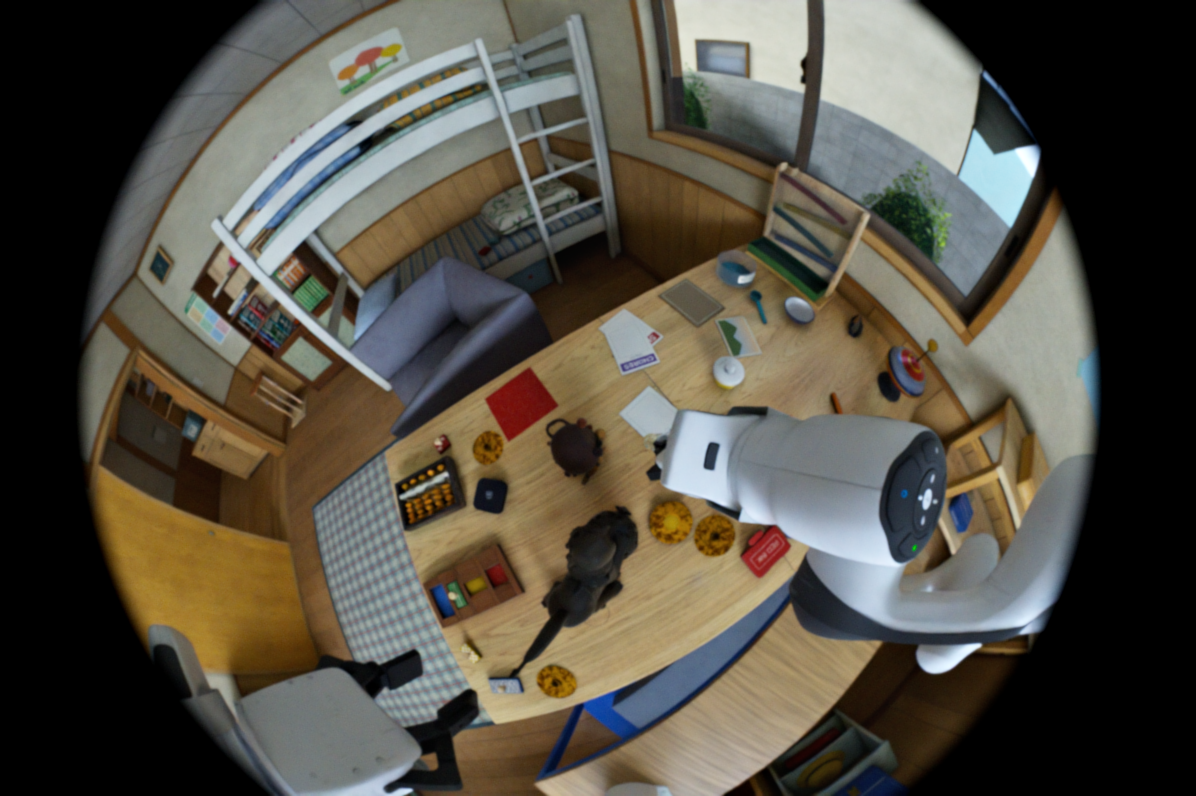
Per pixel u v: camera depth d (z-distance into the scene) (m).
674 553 0.530
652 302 0.838
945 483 0.071
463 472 0.692
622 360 0.756
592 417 0.703
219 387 1.211
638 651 0.442
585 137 1.469
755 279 0.821
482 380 1.041
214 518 1.619
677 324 0.786
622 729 0.668
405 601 1.177
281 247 0.798
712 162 0.889
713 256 1.272
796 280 0.746
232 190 0.624
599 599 0.452
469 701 0.122
